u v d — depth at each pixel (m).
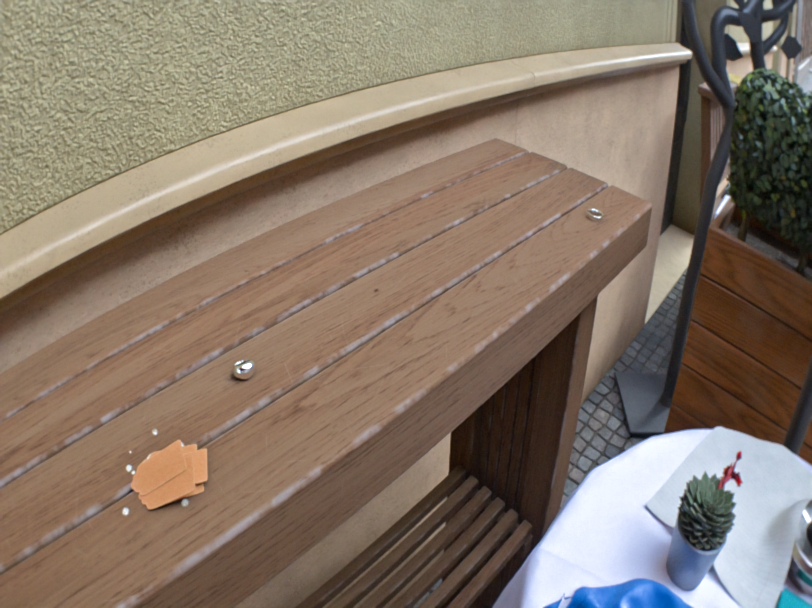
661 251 2.846
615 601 0.478
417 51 0.882
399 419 0.430
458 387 0.480
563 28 1.185
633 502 0.591
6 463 0.352
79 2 0.472
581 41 1.262
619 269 0.709
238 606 0.915
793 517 0.482
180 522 0.335
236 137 0.673
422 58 0.895
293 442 0.398
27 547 0.296
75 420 0.402
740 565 0.497
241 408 0.425
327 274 0.586
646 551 0.538
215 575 0.331
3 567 0.279
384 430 0.420
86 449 0.378
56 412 0.407
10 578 0.272
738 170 0.954
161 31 0.565
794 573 0.448
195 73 0.619
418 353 0.481
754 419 1.047
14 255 0.457
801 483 0.567
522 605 0.508
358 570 0.890
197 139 0.651
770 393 0.998
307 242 0.644
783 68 5.687
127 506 0.340
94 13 0.492
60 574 0.286
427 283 0.571
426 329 0.508
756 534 0.525
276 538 0.365
